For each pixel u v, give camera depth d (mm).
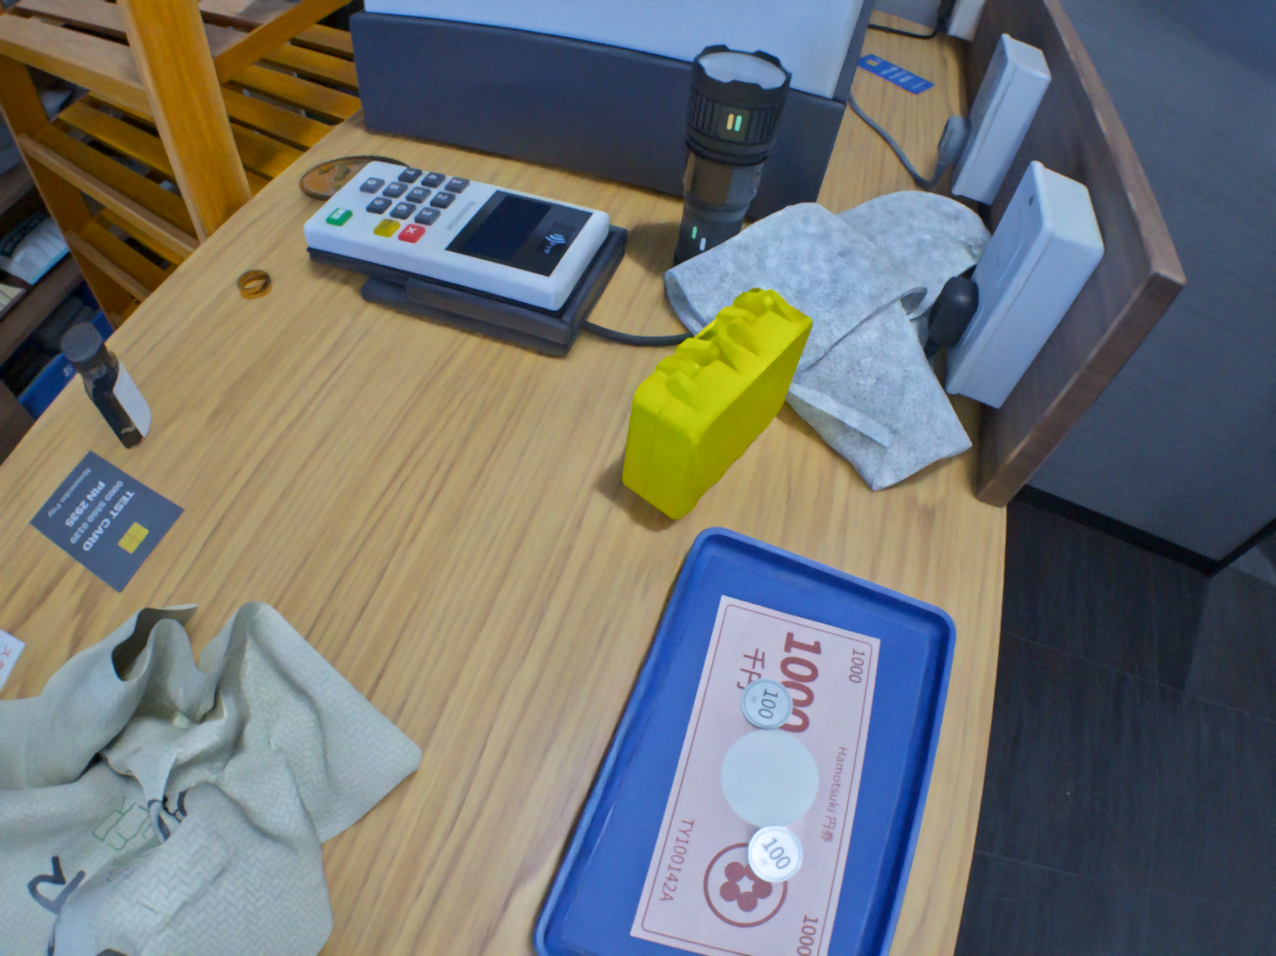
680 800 270
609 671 303
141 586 299
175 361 375
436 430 363
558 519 341
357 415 364
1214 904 1031
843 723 293
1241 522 1293
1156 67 735
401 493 341
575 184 494
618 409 381
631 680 302
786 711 292
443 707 287
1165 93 756
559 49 416
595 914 244
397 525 331
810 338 387
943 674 298
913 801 271
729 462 352
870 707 298
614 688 299
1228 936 994
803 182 443
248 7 553
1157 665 1316
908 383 368
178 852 185
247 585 306
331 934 232
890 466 366
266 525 324
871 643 314
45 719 221
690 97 339
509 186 486
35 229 1192
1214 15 640
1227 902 1032
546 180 494
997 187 480
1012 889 1058
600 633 312
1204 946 986
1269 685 1304
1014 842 1105
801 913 249
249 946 189
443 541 329
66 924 167
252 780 239
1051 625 1351
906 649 314
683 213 407
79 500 318
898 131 601
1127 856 1090
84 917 164
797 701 297
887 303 384
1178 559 1462
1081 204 297
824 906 251
